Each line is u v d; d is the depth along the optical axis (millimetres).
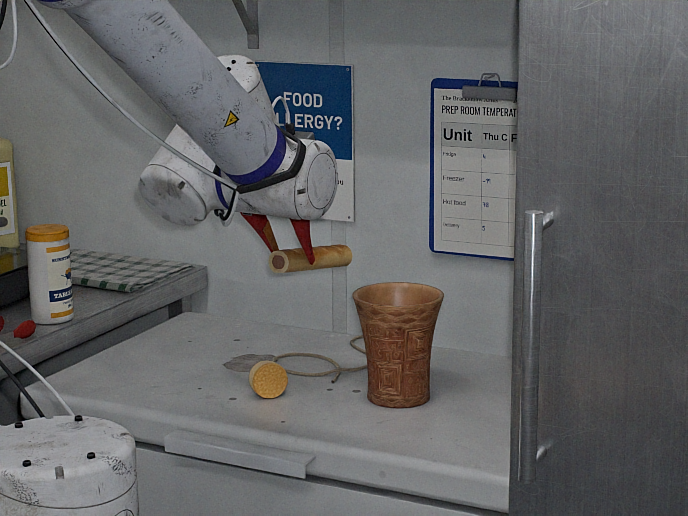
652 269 1618
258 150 1634
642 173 1598
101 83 2811
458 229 2494
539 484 1750
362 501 1977
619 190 1615
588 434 1703
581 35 1594
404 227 2570
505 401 2145
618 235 1628
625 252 1629
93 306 2505
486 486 1875
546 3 1604
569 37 1601
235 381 2249
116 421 2148
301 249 2083
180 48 1471
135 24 1411
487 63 2423
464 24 2426
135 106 2786
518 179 1671
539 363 1712
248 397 2175
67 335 2396
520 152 1661
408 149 2530
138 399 2171
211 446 2032
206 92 1527
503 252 2464
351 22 2525
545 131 1640
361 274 2635
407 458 1931
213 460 2035
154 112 2768
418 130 2512
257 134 1621
